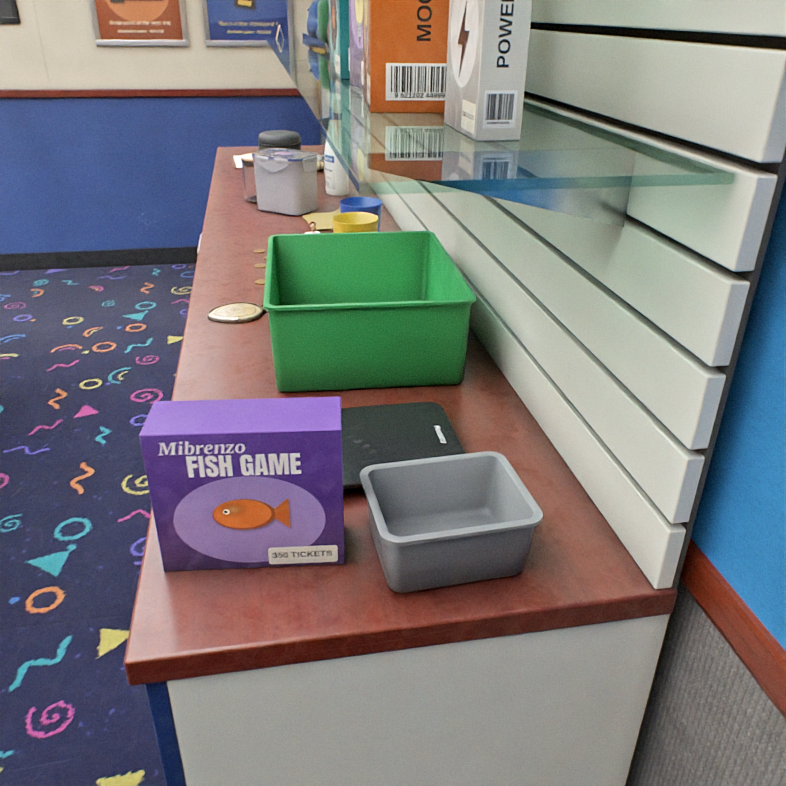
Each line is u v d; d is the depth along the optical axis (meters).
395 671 0.652
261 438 0.616
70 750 1.499
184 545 0.664
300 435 0.617
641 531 0.680
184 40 3.783
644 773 0.810
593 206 0.655
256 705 0.640
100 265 4.245
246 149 2.667
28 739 1.521
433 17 0.729
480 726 0.710
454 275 1.050
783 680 0.559
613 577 0.677
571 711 0.725
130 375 3.016
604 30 0.712
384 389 1.005
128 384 2.944
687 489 0.611
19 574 1.959
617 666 0.705
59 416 2.710
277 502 0.649
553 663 0.686
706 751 0.683
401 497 0.728
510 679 0.685
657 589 0.664
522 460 0.851
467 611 0.637
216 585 0.662
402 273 1.266
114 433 2.607
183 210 4.189
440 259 1.148
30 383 2.942
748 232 0.506
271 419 0.631
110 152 3.976
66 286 3.953
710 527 0.650
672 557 0.647
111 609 1.850
